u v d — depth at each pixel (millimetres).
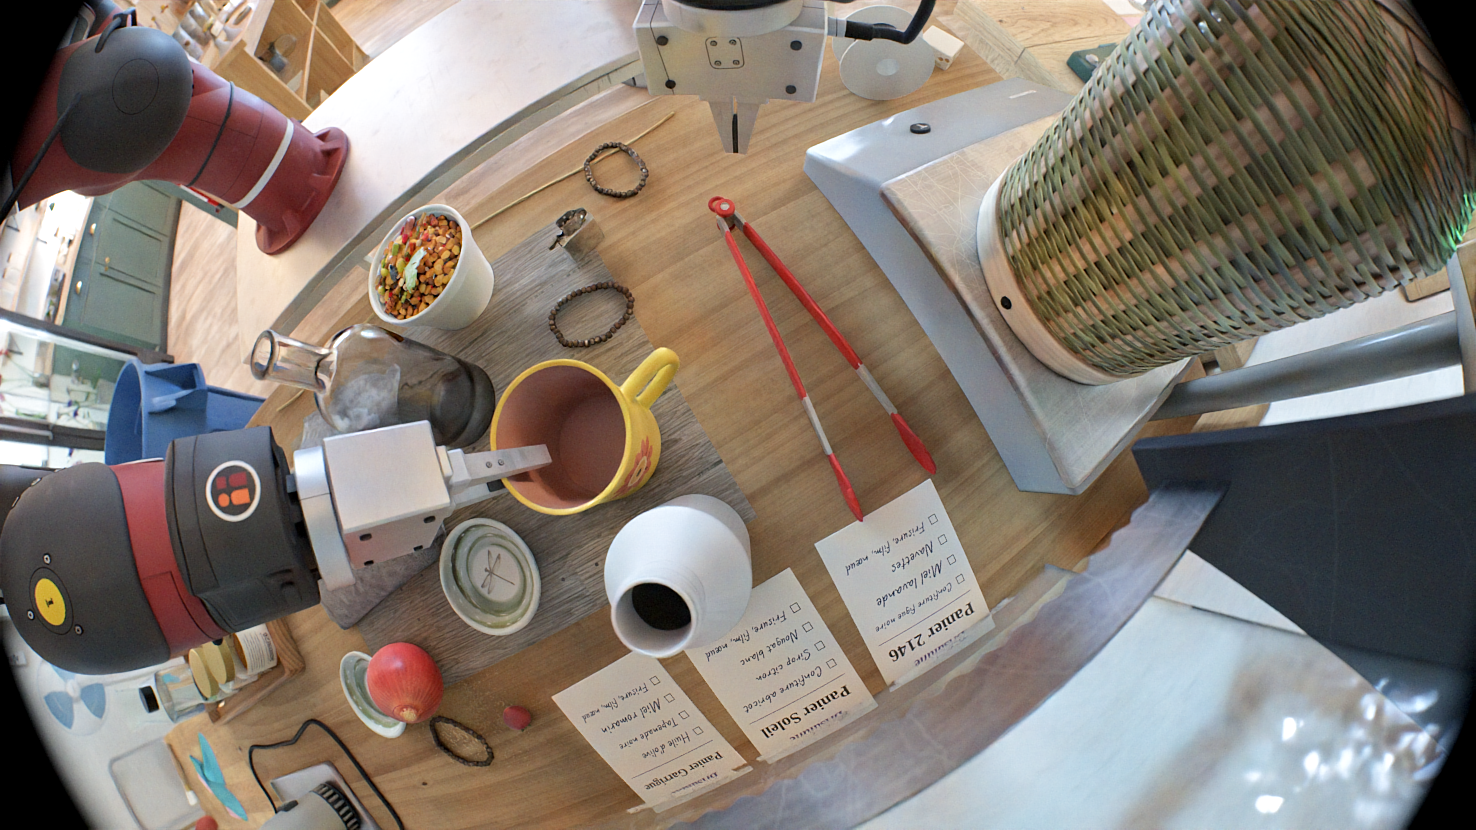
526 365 337
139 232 977
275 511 99
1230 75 58
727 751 300
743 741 303
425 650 306
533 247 350
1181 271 117
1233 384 191
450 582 297
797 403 336
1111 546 107
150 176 143
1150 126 98
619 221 355
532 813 287
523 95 383
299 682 293
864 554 321
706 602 186
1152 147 101
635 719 303
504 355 338
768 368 339
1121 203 127
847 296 347
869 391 338
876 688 309
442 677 303
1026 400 236
